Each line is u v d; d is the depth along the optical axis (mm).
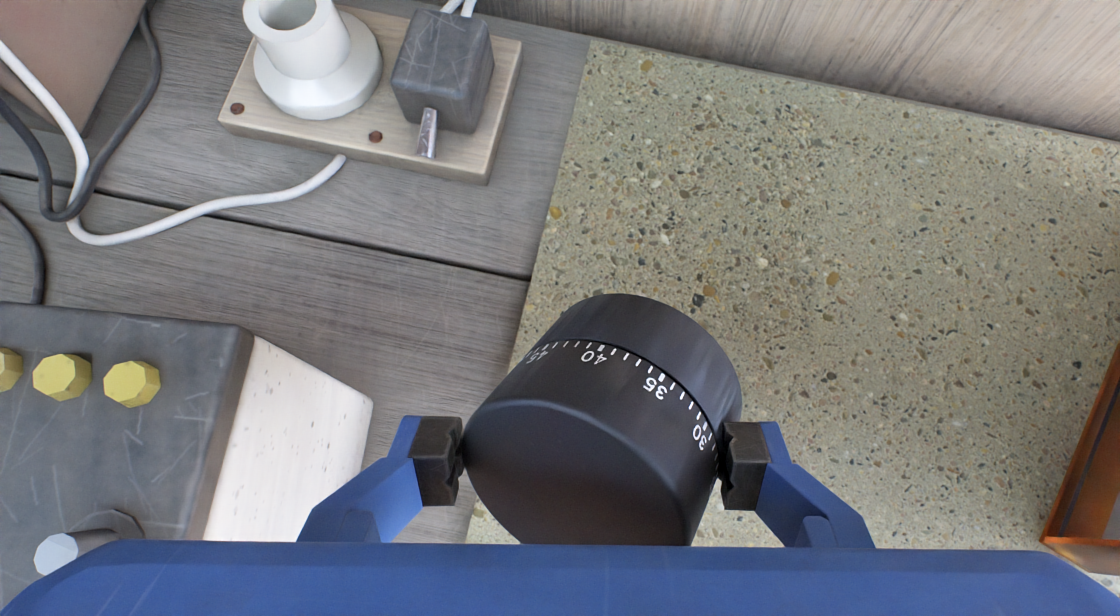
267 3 310
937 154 363
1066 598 111
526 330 322
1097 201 359
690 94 366
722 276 335
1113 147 370
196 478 174
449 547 117
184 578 109
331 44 313
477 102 329
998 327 335
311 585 109
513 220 342
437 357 319
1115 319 339
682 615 106
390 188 344
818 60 369
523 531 172
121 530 168
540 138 357
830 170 357
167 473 174
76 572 109
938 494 308
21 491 171
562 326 169
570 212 342
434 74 307
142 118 349
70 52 319
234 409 188
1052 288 343
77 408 177
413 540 294
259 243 332
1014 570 116
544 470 152
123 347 183
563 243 336
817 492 141
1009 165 363
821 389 320
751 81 371
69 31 316
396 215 340
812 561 117
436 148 335
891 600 110
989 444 317
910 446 314
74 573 108
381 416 310
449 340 322
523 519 169
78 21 319
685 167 353
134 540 117
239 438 192
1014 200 357
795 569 115
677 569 114
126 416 177
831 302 334
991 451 316
